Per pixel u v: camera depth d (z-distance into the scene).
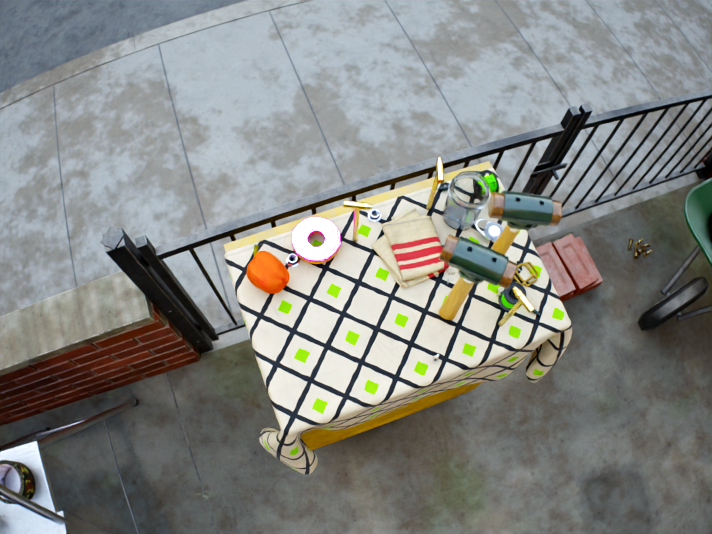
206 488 1.890
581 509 1.870
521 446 1.955
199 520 1.849
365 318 1.147
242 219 1.330
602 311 2.137
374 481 1.911
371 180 1.370
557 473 1.919
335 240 1.167
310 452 1.234
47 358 1.428
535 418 1.991
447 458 1.941
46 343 1.401
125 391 2.002
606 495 1.885
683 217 2.298
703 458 1.920
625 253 2.227
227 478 1.904
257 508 1.871
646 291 2.169
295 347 1.125
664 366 2.058
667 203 2.320
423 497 1.892
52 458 1.900
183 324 1.723
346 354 1.121
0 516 1.107
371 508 1.878
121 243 1.172
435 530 1.852
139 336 1.620
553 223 0.909
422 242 1.185
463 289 0.982
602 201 2.164
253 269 1.109
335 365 1.113
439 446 1.955
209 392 2.009
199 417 1.977
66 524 1.120
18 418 1.916
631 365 2.060
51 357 1.514
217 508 1.866
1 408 1.745
